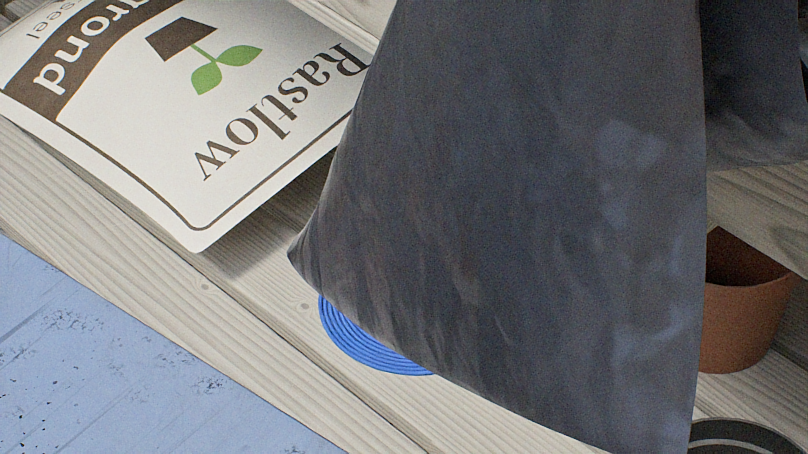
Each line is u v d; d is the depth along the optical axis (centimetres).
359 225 65.1
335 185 66.9
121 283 146.4
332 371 140.3
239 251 149.0
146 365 60.2
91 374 60.0
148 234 150.8
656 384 54.4
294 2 87.8
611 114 52.3
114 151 150.1
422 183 60.4
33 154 158.7
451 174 58.6
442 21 57.6
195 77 151.8
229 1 159.5
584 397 56.0
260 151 147.3
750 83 55.2
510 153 55.5
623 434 55.3
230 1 159.5
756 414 134.9
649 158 52.6
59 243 150.1
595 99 52.3
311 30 155.2
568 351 56.0
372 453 132.7
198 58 153.5
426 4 58.8
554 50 52.6
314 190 154.6
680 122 52.5
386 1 81.6
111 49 156.3
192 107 149.7
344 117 149.8
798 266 69.4
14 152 159.0
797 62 53.2
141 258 148.6
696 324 53.7
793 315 142.6
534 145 54.5
